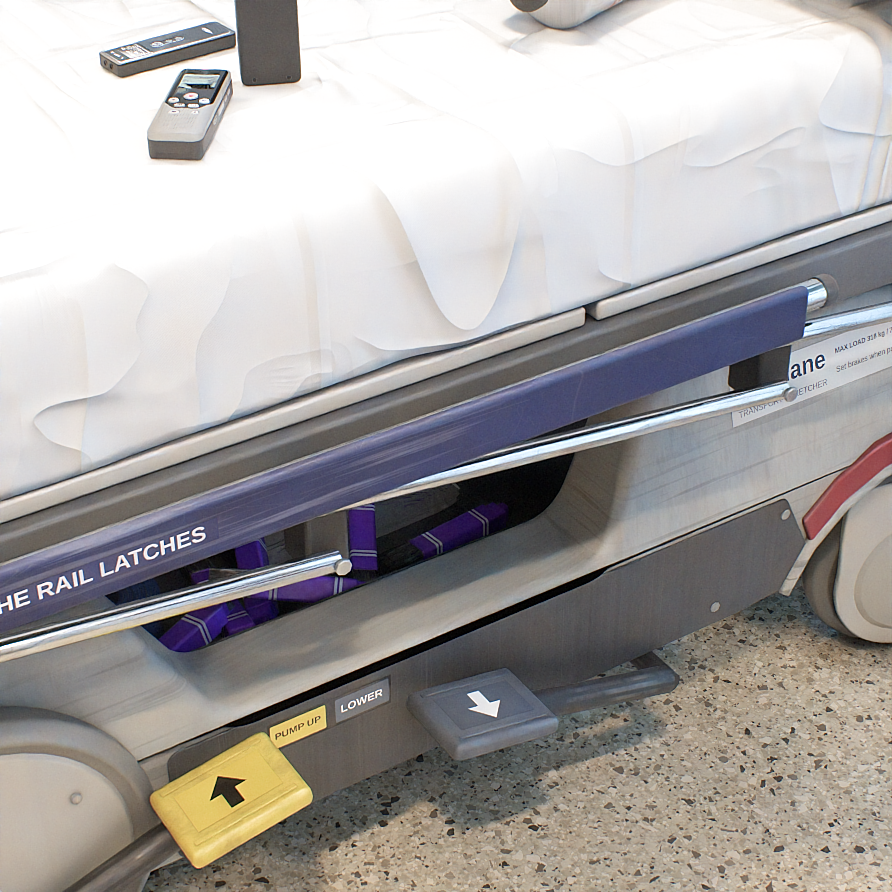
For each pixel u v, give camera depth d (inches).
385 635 54.19
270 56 49.27
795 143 51.33
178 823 49.09
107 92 49.44
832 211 53.62
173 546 42.50
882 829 62.06
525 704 54.26
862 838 61.72
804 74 50.81
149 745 50.16
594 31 52.90
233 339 43.88
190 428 44.50
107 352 42.05
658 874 60.45
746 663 69.21
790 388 52.67
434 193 45.39
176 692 50.22
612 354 47.81
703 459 58.19
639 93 48.90
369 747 55.01
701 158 49.59
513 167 46.44
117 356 42.27
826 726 66.30
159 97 49.14
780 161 51.36
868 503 64.65
